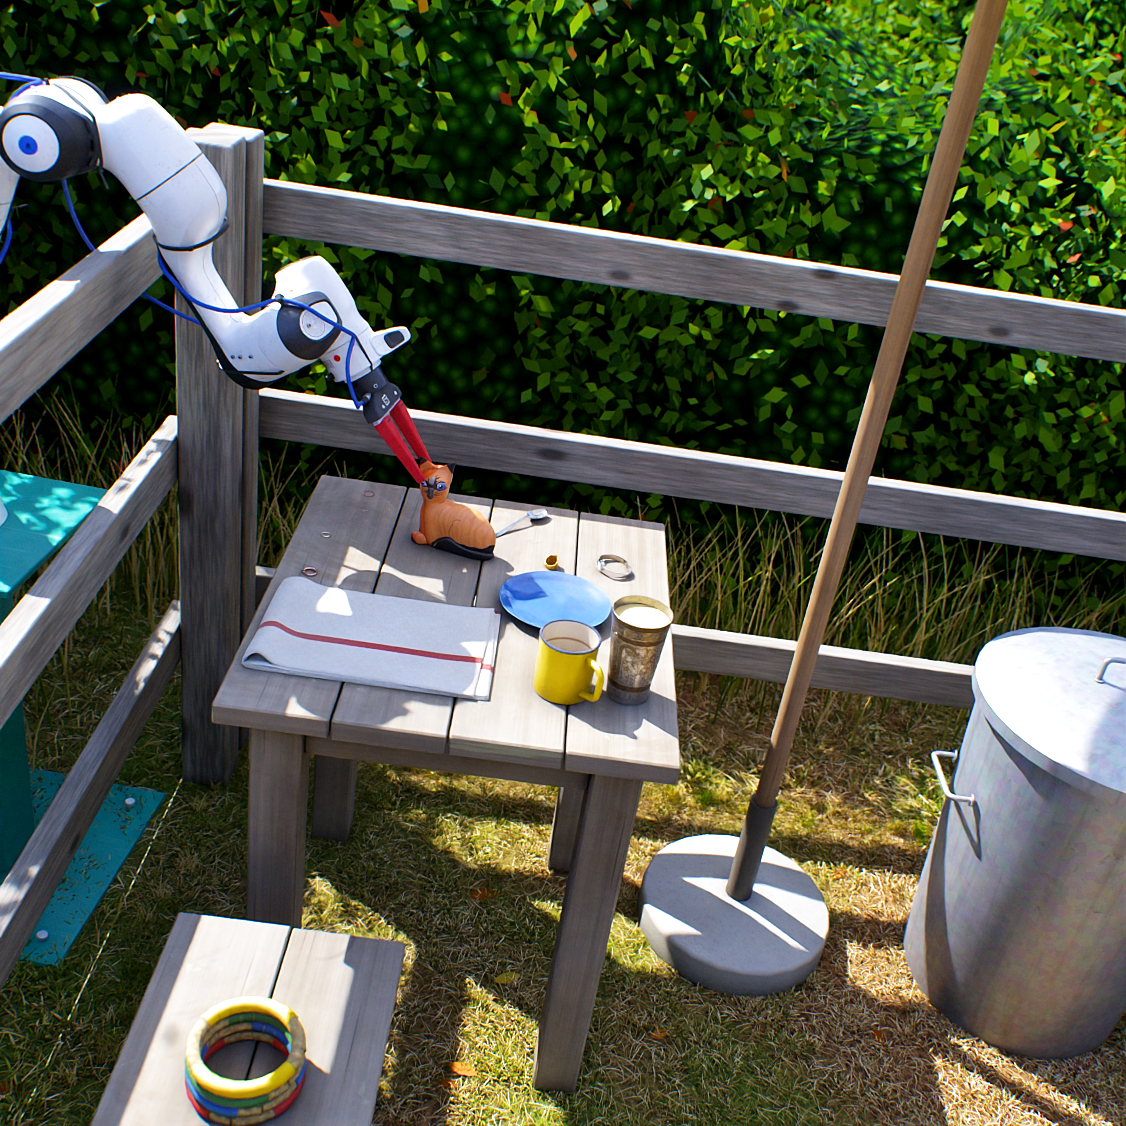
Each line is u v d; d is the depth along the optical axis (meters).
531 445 2.338
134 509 1.954
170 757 2.561
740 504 2.385
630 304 2.951
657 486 2.372
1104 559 3.328
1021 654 2.111
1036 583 3.407
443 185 2.873
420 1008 2.107
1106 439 3.094
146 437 3.215
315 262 1.805
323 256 2.667
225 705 1.582
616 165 2.934
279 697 1.610
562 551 2.049
